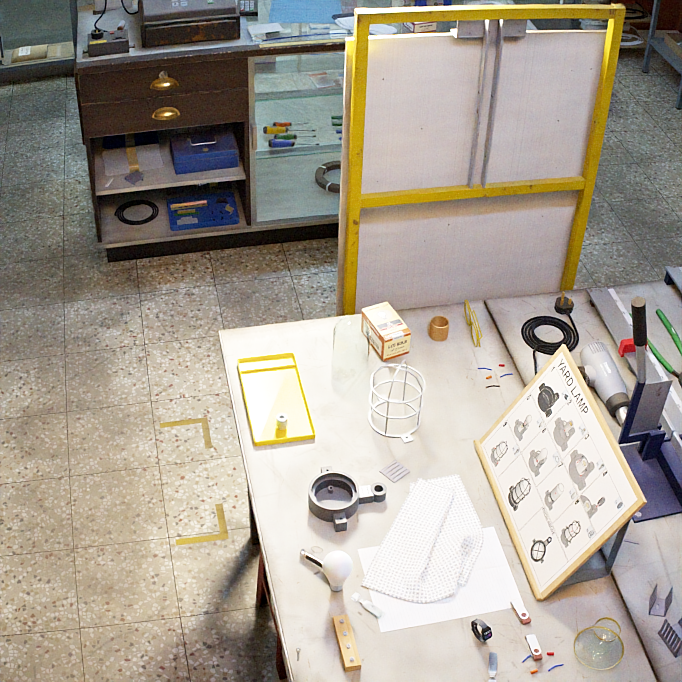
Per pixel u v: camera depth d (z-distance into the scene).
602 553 2.138
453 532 2.166
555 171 2.768
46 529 3.135
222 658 2.823
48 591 2.959
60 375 3.656
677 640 1.910
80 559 3.057
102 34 3.562
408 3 3.966
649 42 5.497
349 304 2.850
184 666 2.796
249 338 2.610
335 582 2.007
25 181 4.594
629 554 2.130
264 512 2.198
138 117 3.704
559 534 2.045
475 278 2.964
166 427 3.488
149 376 3.669
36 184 4.576
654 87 5.509
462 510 2.213
